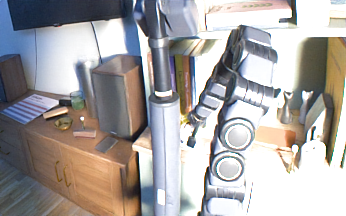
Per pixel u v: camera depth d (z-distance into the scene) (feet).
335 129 1.297
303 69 2.044
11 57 6.079
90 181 3.548
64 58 5.433
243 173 1.001
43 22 5.262
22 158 5.067
